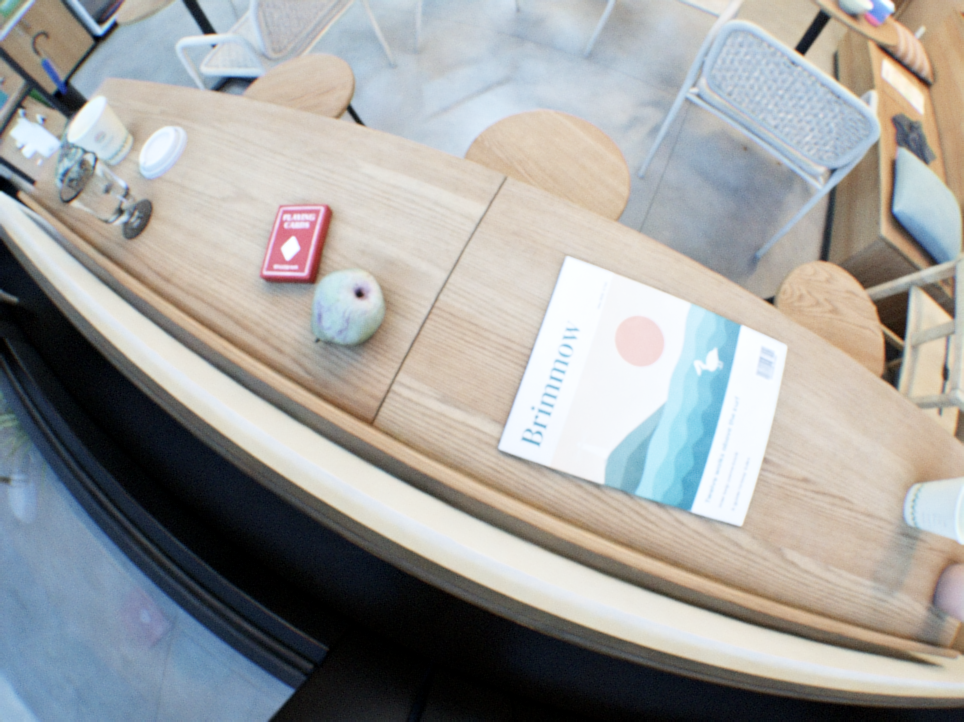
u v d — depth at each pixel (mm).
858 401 451
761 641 327
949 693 253
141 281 470
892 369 1410
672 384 447
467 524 377
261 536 256
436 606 251
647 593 395
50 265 339
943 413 890
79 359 274
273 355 454
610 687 241
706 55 985
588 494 433
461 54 1651
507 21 1698
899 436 443
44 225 552
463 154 1551
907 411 449
